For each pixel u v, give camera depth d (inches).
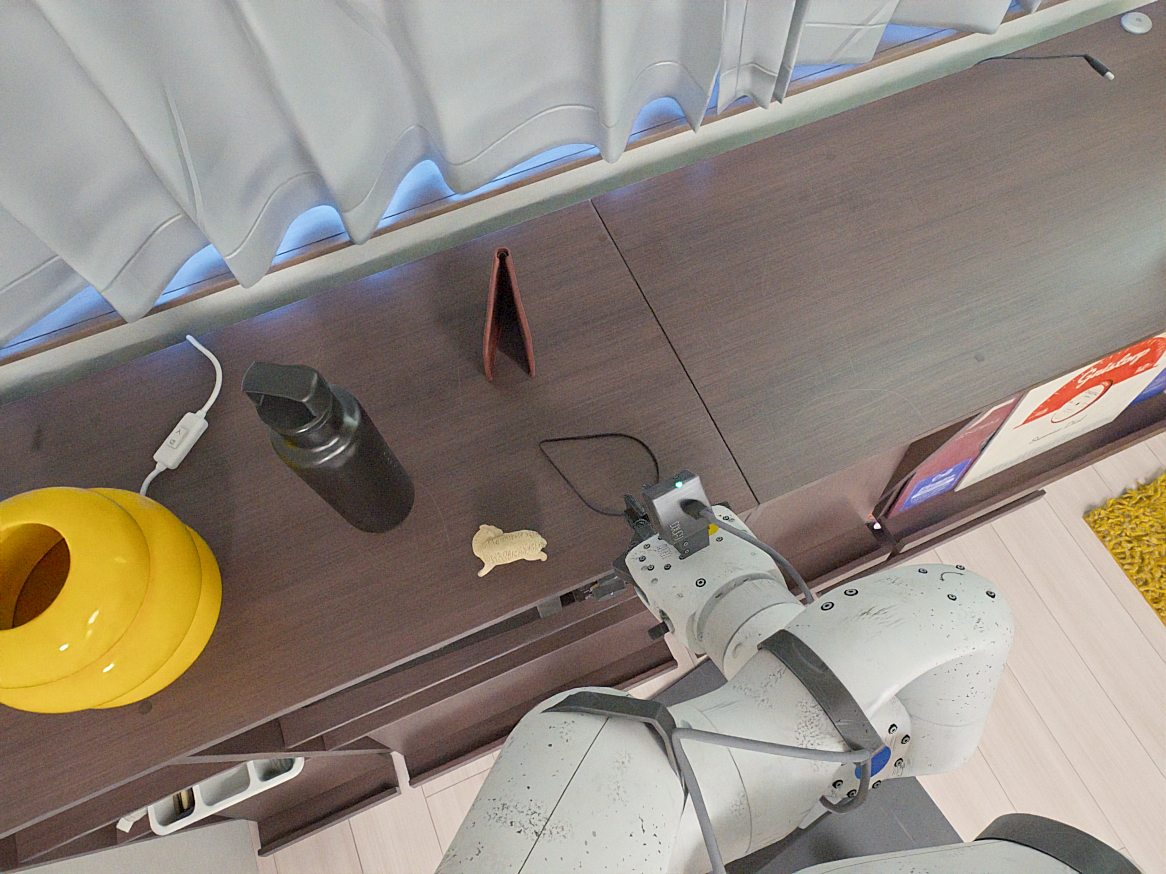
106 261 28.84
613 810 11.69
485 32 27.46
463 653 37.24
